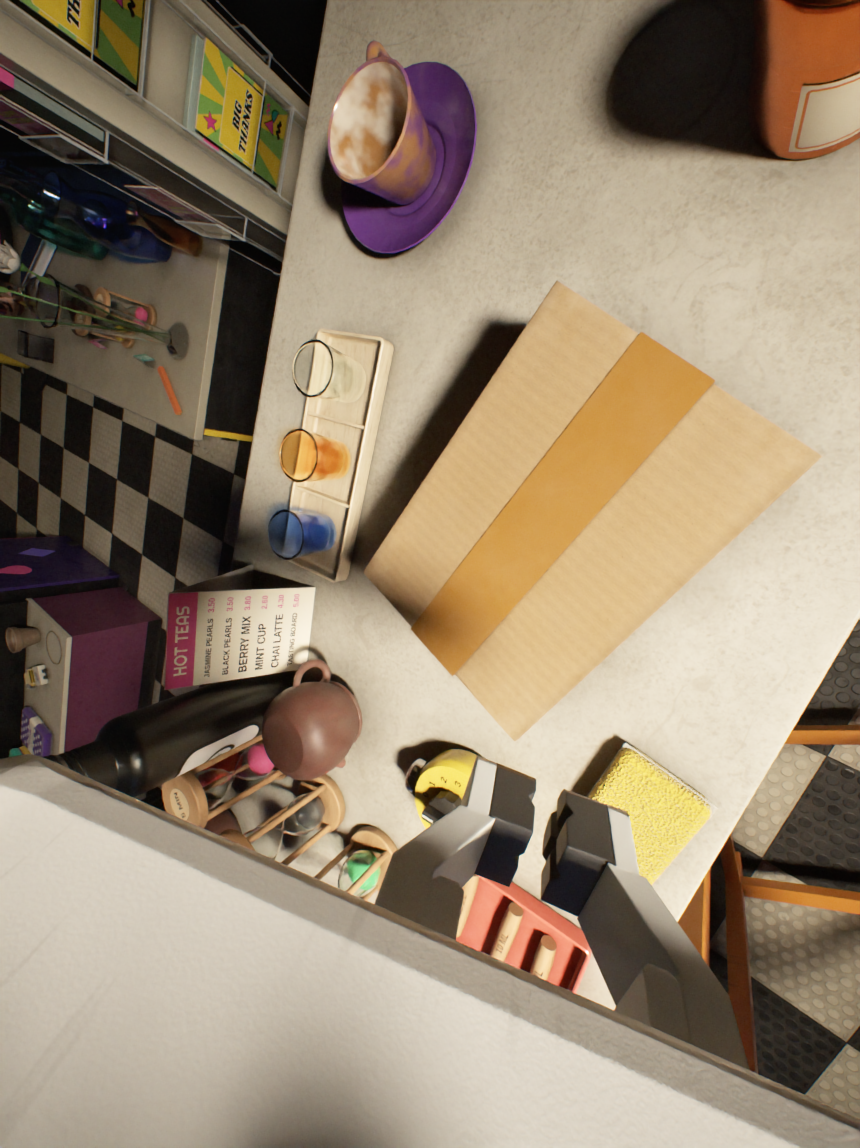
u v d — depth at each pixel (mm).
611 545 283
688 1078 58
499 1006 61
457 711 458
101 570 2558
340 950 62
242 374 1345
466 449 325
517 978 65
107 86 610
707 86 307
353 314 471
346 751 469
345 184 441
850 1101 1095
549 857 105
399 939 66
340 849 563
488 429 315
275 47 888
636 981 77
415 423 448
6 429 3129
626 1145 52
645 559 274
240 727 494
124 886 64
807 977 1113
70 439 2691
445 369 426
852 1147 56
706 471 254
